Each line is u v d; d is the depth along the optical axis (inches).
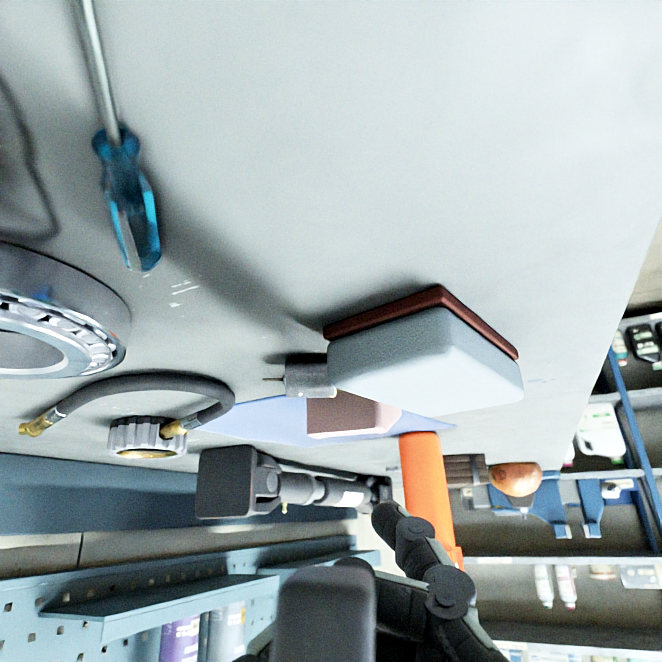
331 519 54.36
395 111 4.28
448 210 5.70
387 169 4.99
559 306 8.50
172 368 11.13
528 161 4.95
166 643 25.51
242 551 36.93
